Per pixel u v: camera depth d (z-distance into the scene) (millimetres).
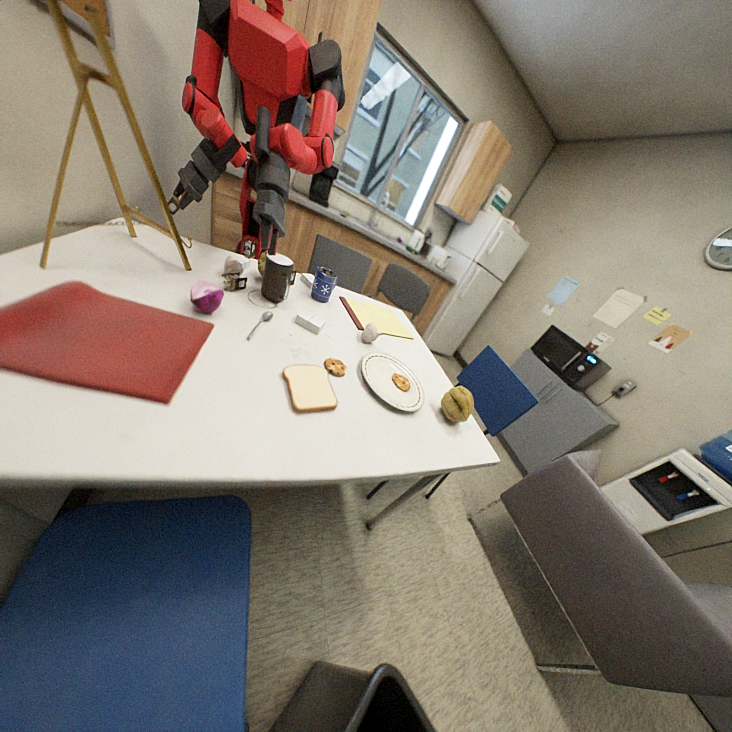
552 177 2156
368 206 2216
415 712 323
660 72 1129
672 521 1069
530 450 1801
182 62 765
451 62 1587
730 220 1136
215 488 841
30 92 334
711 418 1142
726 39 875
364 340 675
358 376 552
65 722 210
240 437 313
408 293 1909
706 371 1179
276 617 652
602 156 1760
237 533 437
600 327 1708
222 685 286
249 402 363
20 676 215
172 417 285
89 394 251
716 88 1034
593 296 1772
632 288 1537
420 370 727
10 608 242
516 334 2419
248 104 653
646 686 560
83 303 328
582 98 1559
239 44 550
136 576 324
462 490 1429
